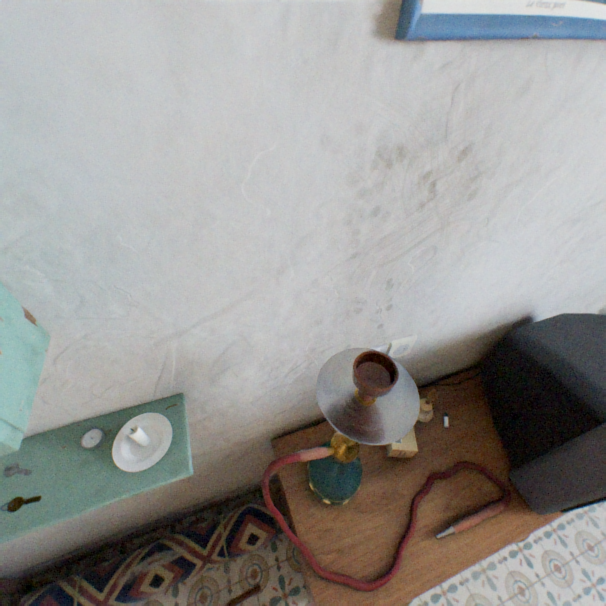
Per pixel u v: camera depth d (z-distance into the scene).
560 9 0.369
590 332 0.880
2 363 0.346
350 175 0.437
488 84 0.410
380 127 0.402
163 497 1.101
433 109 0.409
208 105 0.320
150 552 1.157
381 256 0.583
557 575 1.250
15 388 0.357
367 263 0.583
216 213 0.409
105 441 0.595
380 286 0.648
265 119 0.348
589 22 0.386
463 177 0.512
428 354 1.002
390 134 0.413
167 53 0.281
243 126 0.346
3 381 0.341
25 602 1.049
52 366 0.497
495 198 0.577
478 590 1.214
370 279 0.620
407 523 0.857
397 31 0.329
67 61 0.264
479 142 0.473
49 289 0.403
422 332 0.872
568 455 0.730
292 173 0.406
